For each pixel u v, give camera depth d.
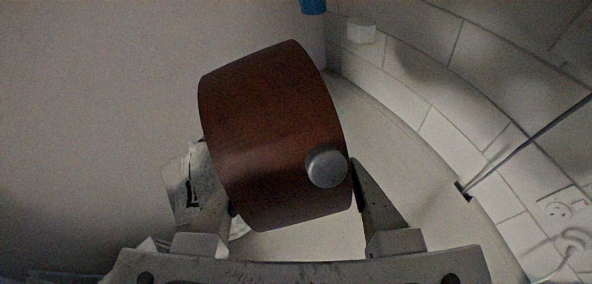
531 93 0.090
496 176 0.201
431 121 0.326
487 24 0.103
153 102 0.465
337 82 0.542
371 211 0.073
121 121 0.461
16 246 0.548
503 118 0.150
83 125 0.414
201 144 0.504
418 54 0.260
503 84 0.126
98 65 0.333
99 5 0.242
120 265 0.064
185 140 0.605
